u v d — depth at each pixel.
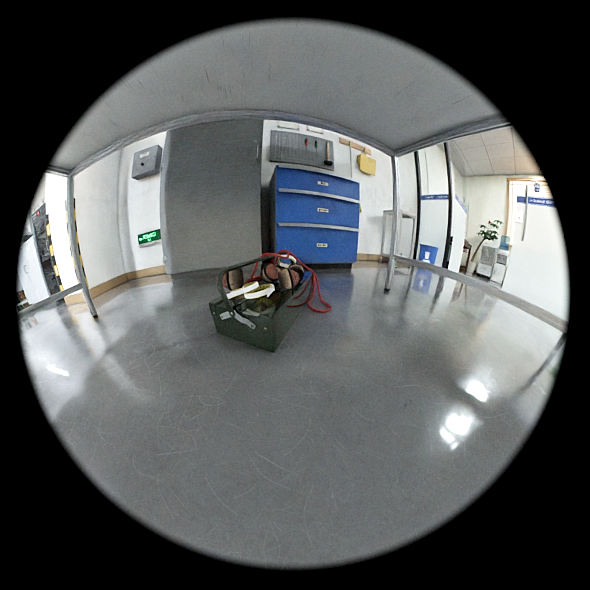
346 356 0.327
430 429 0.117
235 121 0.580
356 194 1.002
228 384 0.247
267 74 0.121
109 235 0.708
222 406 0.199
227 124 0.577
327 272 1.111
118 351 0.238
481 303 0.540
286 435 0.162
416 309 0.532
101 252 0.636
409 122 0.212
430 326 0.402
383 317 0.488
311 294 0.669
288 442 0.151
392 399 0.199
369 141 0.398
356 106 0.226
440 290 0.783
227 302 0.314
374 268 1.351
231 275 0.362
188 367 0.268
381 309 0.547
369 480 0.080
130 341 0.293
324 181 0.909
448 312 0.481
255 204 0.909
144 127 0.155
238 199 0.863
